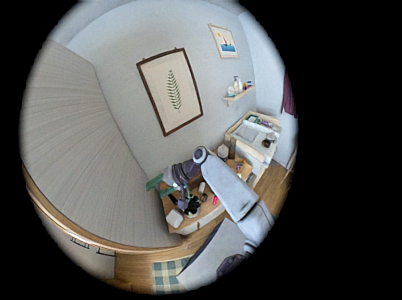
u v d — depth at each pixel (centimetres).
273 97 41.5
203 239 56.6
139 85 52.4
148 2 26.1
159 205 69.0
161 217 57.3
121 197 29.5
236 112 76.2
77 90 22.7
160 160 75.2
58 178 8.7
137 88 52.9
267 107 58.8
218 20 34.4
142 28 37.0
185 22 37.7
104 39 34.2
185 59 49.6
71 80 19.0
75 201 10.6
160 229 43.1
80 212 10.2
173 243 44.6
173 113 62.1
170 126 65.1
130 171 49.5
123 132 60.9
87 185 16.9
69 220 6.4
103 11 20.6
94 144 27.4
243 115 81.3
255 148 41.1
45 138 7.7
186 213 38.6
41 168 5.1
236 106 73.4
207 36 43.4
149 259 52.2
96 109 35.7
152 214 46.6
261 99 67.2
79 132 20.9
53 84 10.2
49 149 8.4
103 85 46.9
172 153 75.0
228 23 34.2
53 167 8.3
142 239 23.3
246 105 77.2
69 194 9.9
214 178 13.4
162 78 52.4
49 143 8.7
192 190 60.0
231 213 7.2
